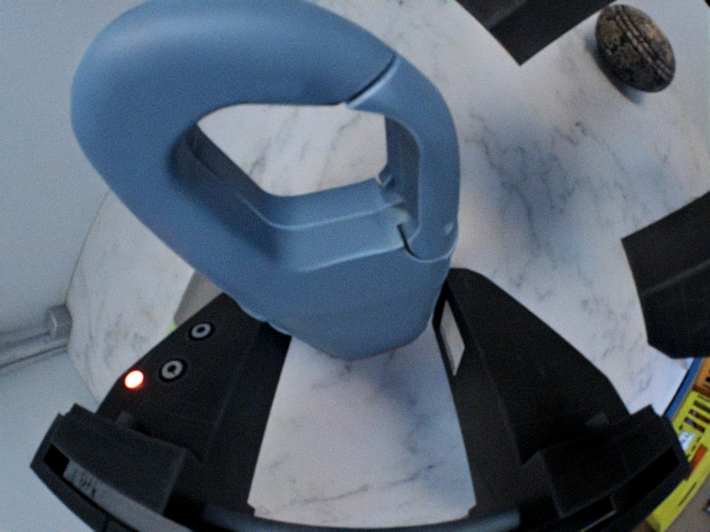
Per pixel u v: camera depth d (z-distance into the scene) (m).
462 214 0.165
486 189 0.163
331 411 0.179
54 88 0.071
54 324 0.173
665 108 0.131
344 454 0.181
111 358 0.195
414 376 0.173
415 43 0.159
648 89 0.104
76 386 0.189
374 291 0.058
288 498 0.188
